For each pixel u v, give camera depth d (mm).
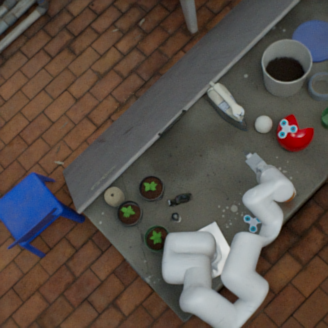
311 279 2559
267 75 1886
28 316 2746
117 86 3067
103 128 2999
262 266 2617
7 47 3283
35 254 2751
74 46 3199
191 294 1334
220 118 2041
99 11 3245
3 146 3076
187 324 2596
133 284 2701
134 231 1965
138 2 3214
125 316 2662
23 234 2337
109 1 3254
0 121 3130
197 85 2133
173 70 2875
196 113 2065
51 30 3264
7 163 3038
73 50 3191
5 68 3237
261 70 2072
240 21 2557
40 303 2756
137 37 3135
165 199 1981
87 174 2349
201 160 2003
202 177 1982
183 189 1981
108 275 2740
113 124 2924
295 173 1926
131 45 3132
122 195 1962
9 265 2848
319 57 2034
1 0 3401
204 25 3087
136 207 1908
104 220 1998
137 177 2027
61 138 3027
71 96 3098
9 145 3071
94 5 3264
